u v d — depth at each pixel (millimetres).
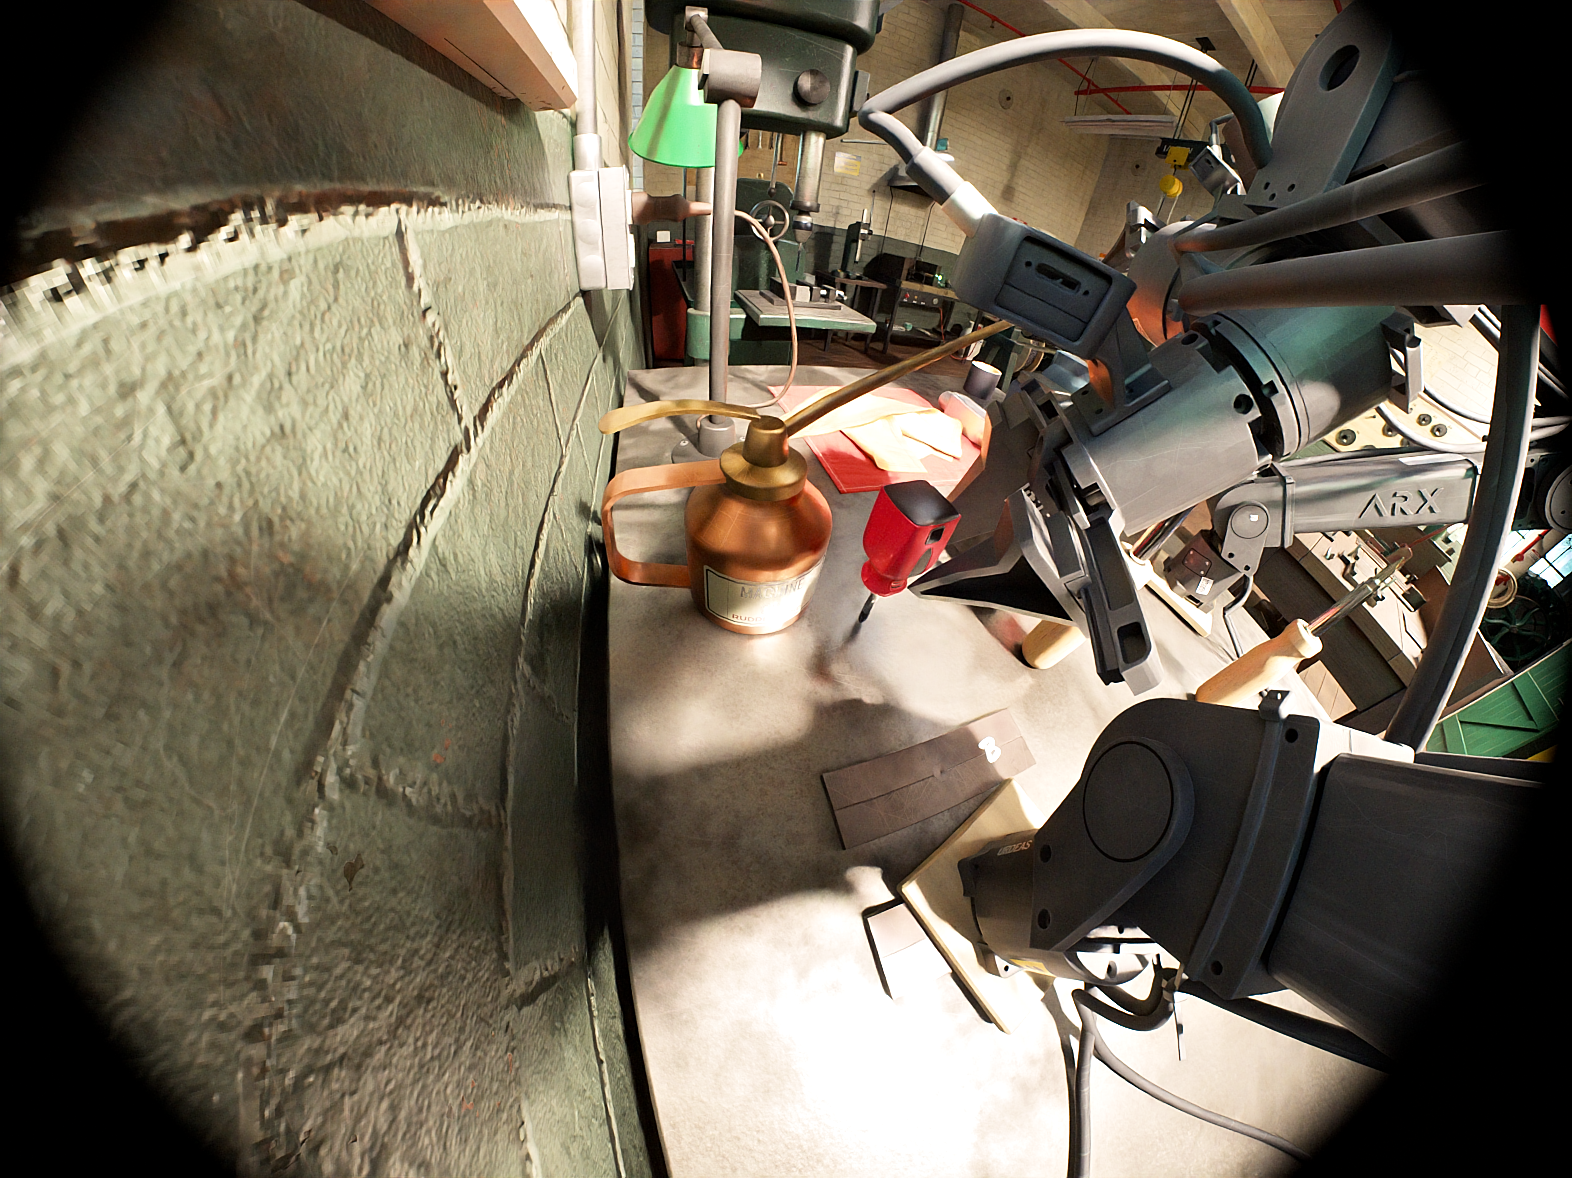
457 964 50
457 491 102
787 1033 93
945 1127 61
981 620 251
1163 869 52
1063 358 432
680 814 157
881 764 175
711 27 370
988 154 2718
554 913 103
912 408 441
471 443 112
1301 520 161
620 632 223
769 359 1479
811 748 185
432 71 51
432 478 88
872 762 176
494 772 97
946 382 620
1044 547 103
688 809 159
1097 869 64
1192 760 58
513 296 143
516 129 115
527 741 126
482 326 116
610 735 179
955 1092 71
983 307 84
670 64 417
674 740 182
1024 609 138
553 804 134
